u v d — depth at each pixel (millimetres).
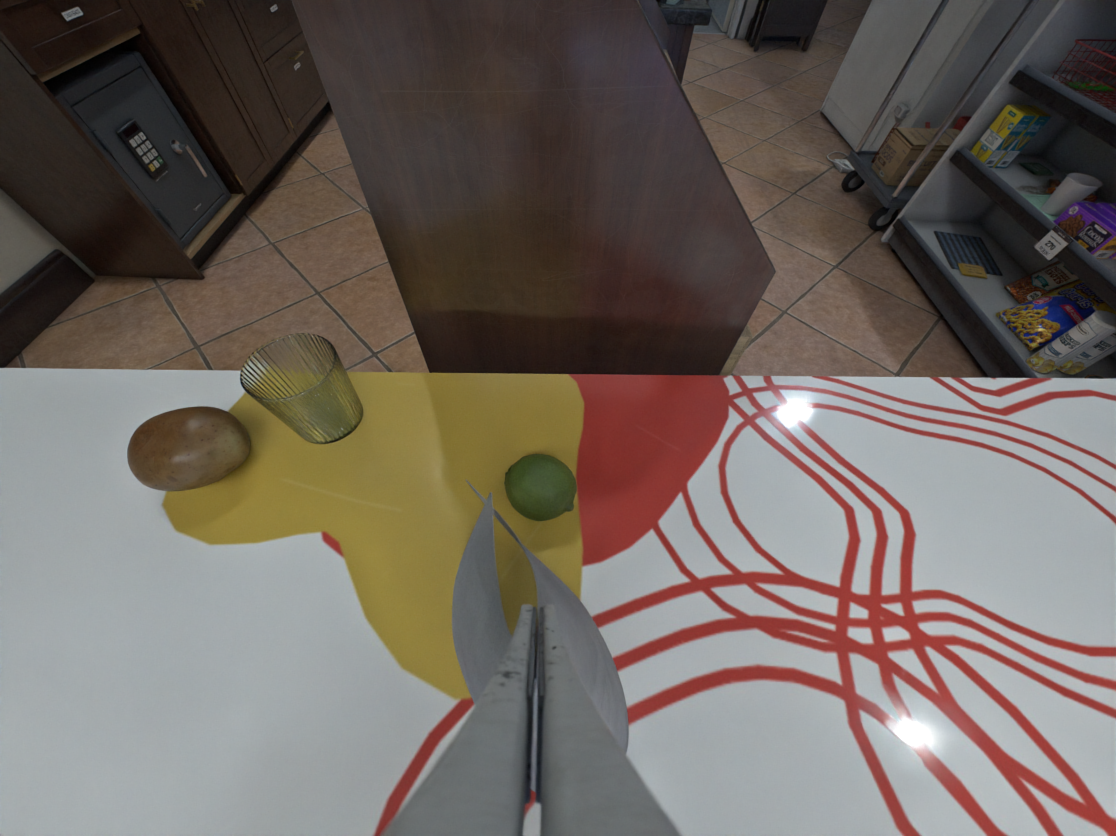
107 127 1346
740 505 423
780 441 469
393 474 432
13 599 357
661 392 504
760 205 2128
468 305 495
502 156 356
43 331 1495
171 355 1449
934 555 400
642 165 360
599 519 411
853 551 400
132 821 283
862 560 395
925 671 345
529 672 88
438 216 403
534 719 150
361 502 414
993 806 299
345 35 293
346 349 1488
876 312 1681
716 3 3999
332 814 287
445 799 53
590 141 345
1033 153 1613
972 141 1581
